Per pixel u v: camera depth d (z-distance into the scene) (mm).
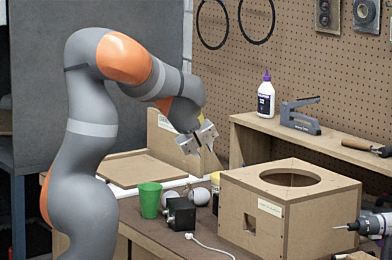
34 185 4751
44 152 3386
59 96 3371
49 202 2332
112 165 3312
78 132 2292
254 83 3290
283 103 2984
